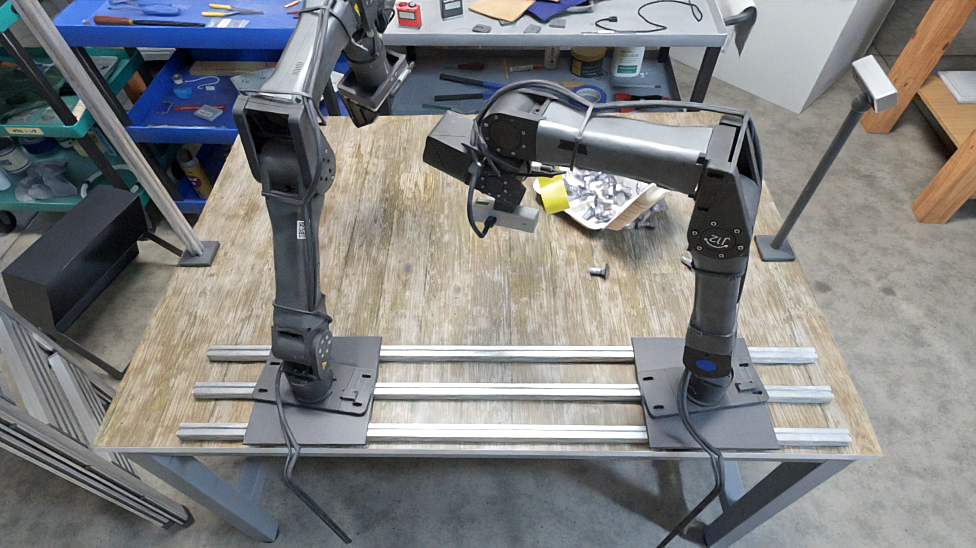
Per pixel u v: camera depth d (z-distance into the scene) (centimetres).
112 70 190.9
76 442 110.0
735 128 54.7
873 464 151.2
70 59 76.7
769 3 229.3
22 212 222.1
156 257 205.2
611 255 106.9
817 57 227.5
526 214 73.1
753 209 56.7
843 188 217.1
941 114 209.0
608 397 87.7
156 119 178.8
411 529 144.1
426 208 116.3
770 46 238.8
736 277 61.7
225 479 153.7
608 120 57.7
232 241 112.1
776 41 235.8
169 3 157.6
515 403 88.4
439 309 100.2
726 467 130.0
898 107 226.4
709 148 53.1
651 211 111.1
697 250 59.2
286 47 67.5
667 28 140.2
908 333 176.1
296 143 64.0
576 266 105.4
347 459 156.0
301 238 71.4
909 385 165.2
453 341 95.9
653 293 101.0
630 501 146.8
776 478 102.8
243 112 63.4
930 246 197.7
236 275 106.5
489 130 61.8
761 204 114.1
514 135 60.8
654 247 107.8
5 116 174.6
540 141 58.7
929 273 190.4
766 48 240.5
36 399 108.3
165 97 186.3
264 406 86.6
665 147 54.3
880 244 199.0
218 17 154.4
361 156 127.4
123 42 145.1
